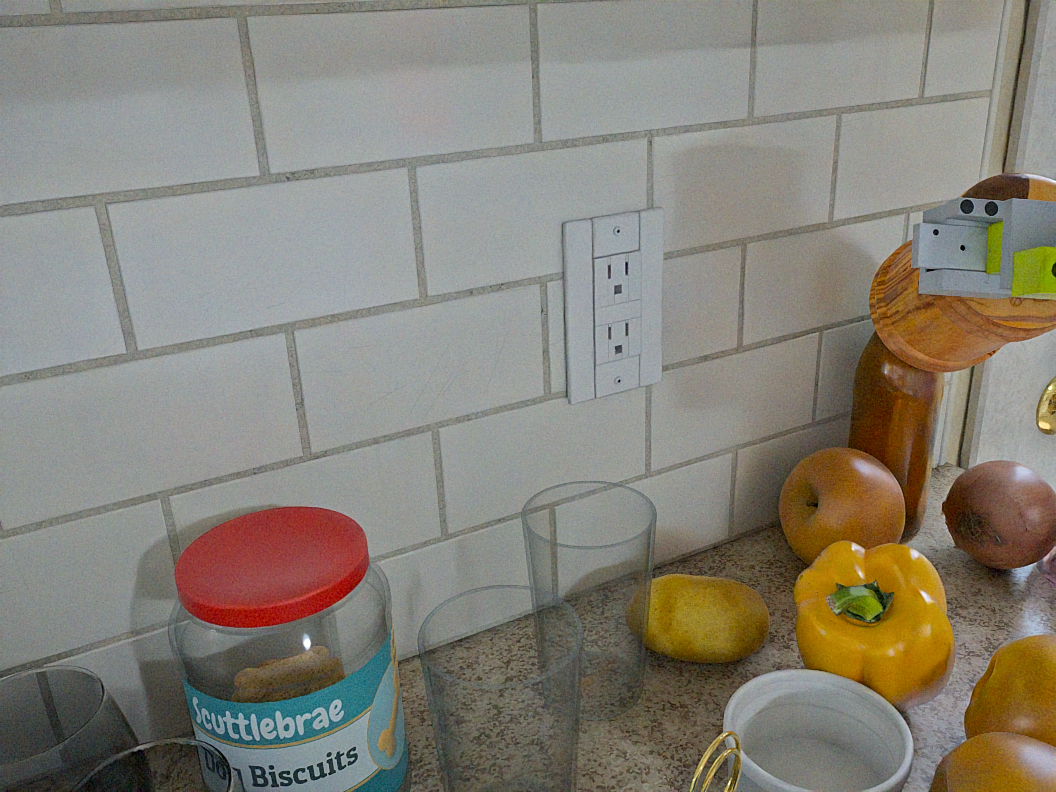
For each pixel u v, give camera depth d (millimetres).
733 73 569
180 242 448
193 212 446
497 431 571
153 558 492
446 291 524
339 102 462
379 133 477
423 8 468
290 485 517
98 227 429
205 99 433
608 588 659
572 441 602
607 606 640
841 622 492
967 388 800
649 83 543
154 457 475
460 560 590
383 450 537
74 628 484
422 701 560
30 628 473
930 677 487
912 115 653
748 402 667
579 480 615
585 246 552
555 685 568
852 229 661
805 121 608
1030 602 625
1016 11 680
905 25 623
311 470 520
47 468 452
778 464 704
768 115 593
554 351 572
